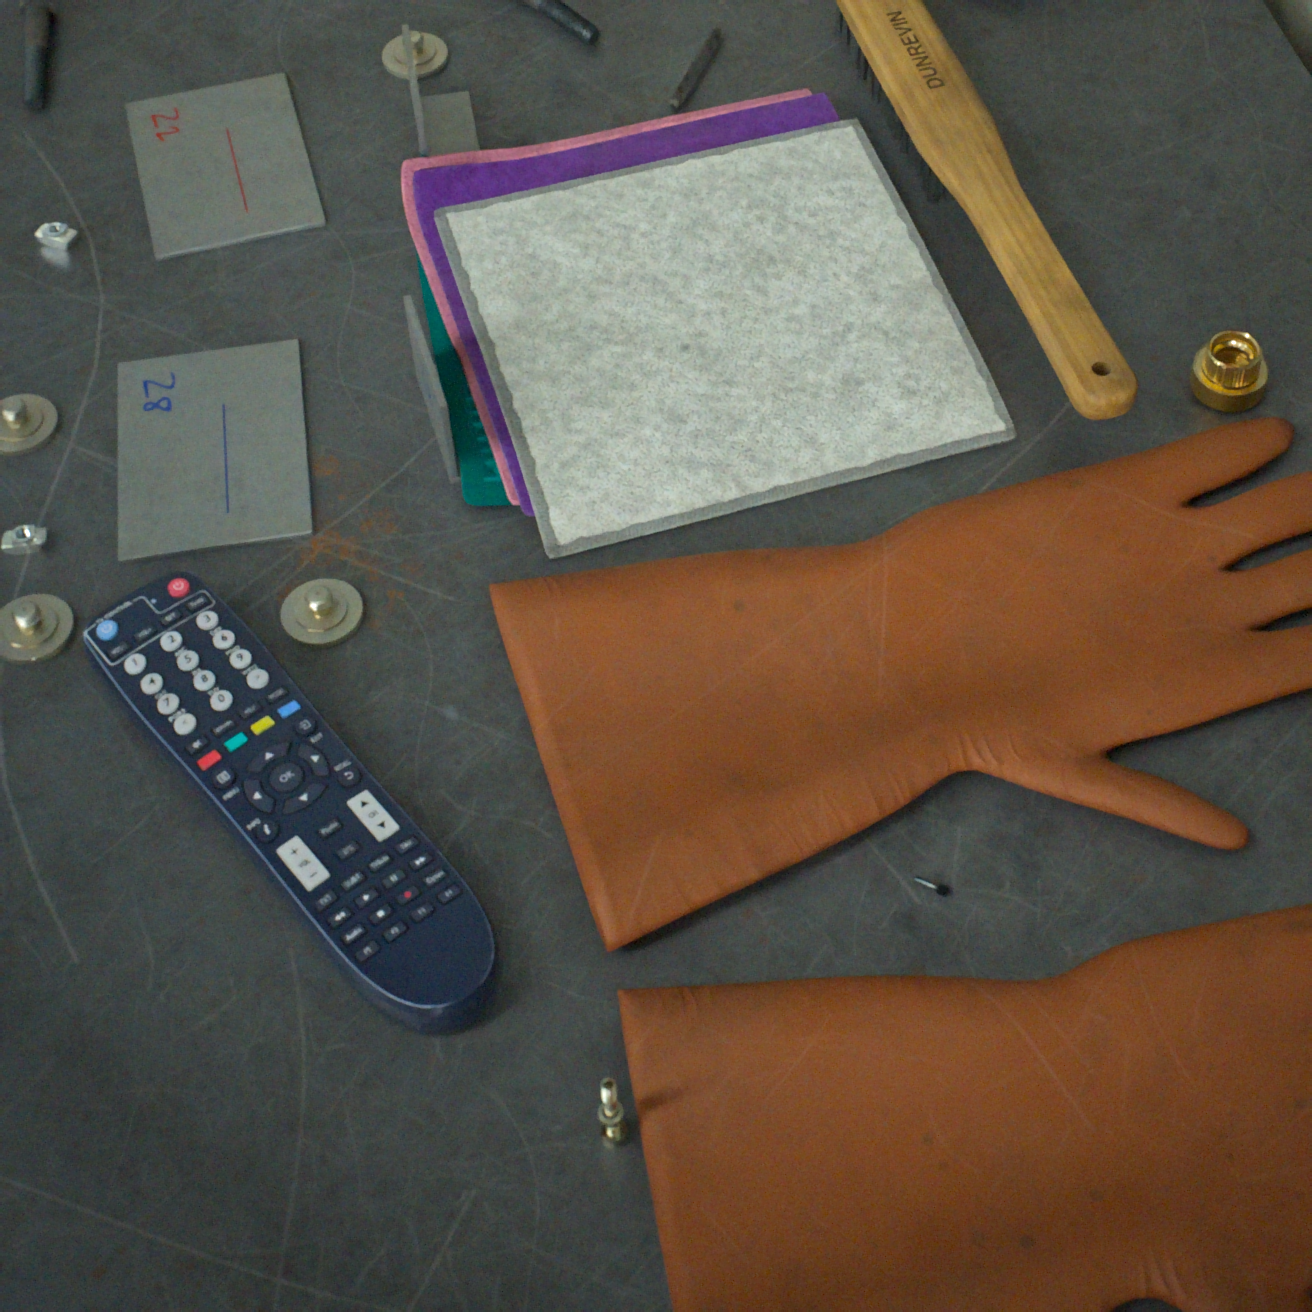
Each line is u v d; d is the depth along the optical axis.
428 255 0.988
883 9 1.056
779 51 1.094
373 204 1.016
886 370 0.947
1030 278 0.944
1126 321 0.982
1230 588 0.880
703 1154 0.724
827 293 0.975
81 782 0.816
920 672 0.851
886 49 1.038
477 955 0.753
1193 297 0.993
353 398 0.940
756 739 0.827
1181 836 0.808
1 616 0.858
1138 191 1.037
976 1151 0.728
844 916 0.790
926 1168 0.724
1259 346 0.944
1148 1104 0.741
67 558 0.881
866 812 0.803
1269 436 0.929
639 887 0.777
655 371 0.943
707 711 0.836
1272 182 1.043
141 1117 0.734
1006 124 1.064
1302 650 0.855
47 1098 0.738
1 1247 0.706
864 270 0.985
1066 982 0.761
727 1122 0.729
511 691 0.847
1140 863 0.807
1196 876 0.804
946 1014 0.748
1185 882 0.802
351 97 1.063
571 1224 0.716
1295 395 0.957
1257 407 0.952
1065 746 0.826
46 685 0.843
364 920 0.761
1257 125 1.069
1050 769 0.819
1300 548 0.903
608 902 0.773
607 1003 0.766
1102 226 1.021
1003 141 1.056
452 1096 0.742
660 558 0.890
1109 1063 0.746
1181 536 0.896
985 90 1.080
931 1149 0.728
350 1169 0.725
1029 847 0.810
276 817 0.786
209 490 0.902
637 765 0.819
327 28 1.095
